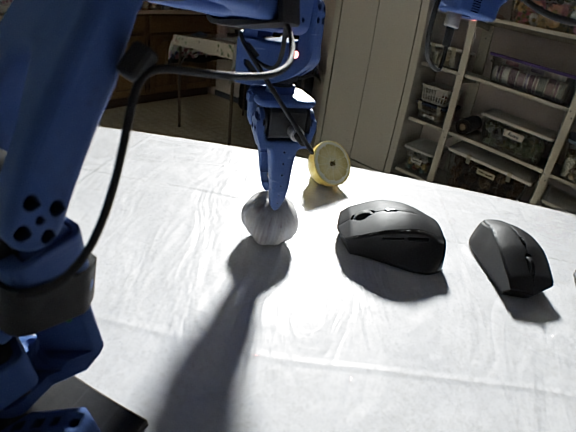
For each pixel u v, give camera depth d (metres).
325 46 2.598
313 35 0.240
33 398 0.130
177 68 0.113
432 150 2.017
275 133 0.269
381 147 2.151
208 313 0.258
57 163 0.095
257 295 0.281
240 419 0.188
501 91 1.791
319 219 0.390
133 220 0.350
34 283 0.104
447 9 0.212
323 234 0.366
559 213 0.480
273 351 0.234
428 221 0.336
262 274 0.303
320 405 0.201
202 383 0.206
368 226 0.328
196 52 2.625
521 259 0.300
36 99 0.087
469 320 0.272
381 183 0.490
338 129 2.351
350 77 2.155
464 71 1.631
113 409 0.156
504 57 1.469
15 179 0.086
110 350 0.216
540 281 0.290
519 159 1.580
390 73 1.948
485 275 0.328
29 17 0.099
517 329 0.264
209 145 0.543
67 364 0.143
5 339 0.112
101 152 0.485
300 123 0.269
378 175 0.513
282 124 0.266
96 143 0.513
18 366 0.113
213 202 0.398
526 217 0.453
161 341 0.230
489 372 0.225
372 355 0.238
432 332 0.259
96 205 0.365
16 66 0.104
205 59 2.722
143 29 2.870
